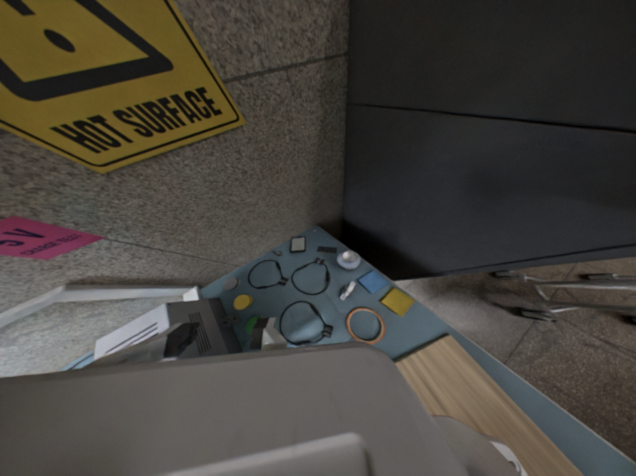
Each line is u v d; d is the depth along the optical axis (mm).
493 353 765
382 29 158
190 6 122
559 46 105
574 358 722
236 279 427
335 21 177
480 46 126
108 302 309
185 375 56
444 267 399
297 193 381
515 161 161
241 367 61
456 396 252
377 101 214
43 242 181
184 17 124
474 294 936
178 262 333
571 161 136
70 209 173
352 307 364
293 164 303
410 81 173
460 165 200
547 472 202
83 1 100
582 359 717
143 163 178
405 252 491
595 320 797
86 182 164
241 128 206
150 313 277
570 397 654
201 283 453
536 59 114
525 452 213
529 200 177
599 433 593
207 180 234
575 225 165
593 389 660
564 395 659
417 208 311
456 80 149
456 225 275
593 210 149
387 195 346
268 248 522
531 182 165
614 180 128
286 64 182
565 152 135
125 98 137
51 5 96
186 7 121
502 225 219
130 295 309
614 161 122
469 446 202
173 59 136
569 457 213
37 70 108
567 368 706
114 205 193
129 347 77
